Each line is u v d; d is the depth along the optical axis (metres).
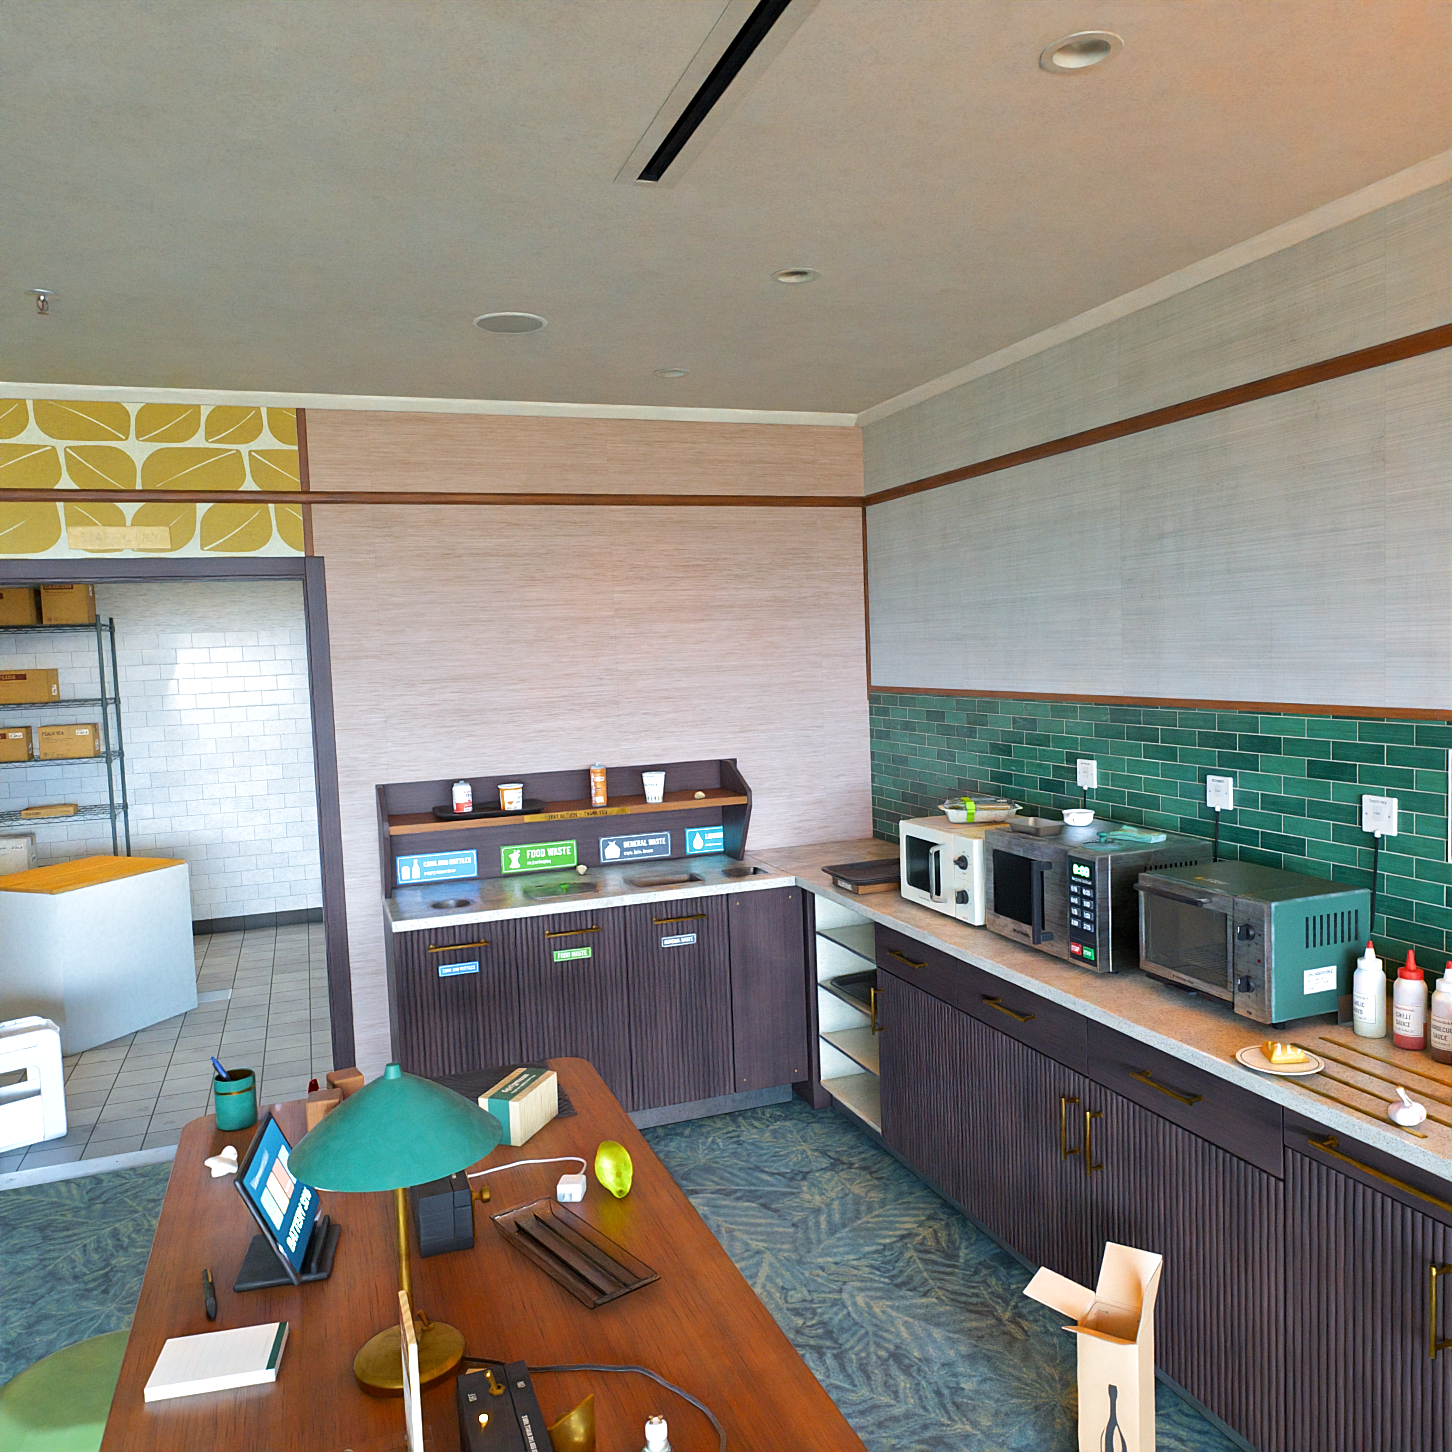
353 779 4.355
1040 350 3.782
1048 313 3.510
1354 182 2.556
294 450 4.224
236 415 4.150
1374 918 2.695
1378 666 2.678
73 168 2.236
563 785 4.614
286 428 4.210
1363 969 2.437
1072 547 3.707
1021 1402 2.697
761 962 4.360
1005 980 3.137
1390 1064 2.281
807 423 4.907
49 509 3.962
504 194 2.443
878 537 4.935
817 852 4.821
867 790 5.114
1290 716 2.914
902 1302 3.121
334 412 4.265
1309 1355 2.228
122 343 3.453
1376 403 2.642
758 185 2.446
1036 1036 3.016
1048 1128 2.992
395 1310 1.573
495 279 2.994
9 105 1.978
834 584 5.007
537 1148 2.070
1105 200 2.607
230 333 3.392
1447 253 2.460
